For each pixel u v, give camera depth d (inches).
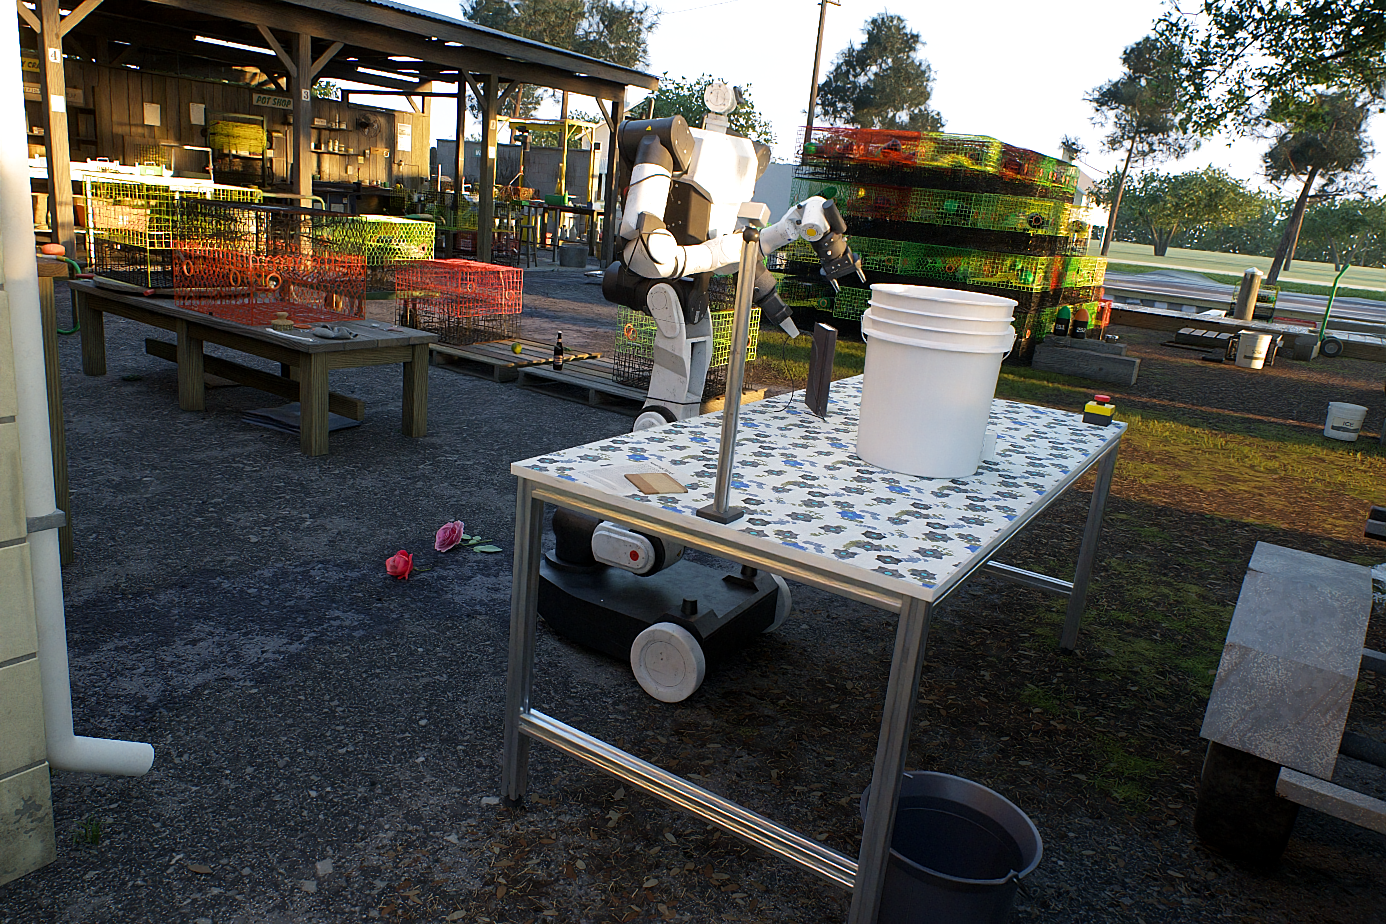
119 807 74.00
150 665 94.52
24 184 59.14
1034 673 111.45
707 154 90.88
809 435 89.31
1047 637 121.67
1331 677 68.80
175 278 191.47
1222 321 552.65
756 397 239.54
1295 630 71.70
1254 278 574.54
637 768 70.57
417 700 93.00
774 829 65.56
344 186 515.22
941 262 387.36
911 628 56.93
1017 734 97.65
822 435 89.81
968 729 97.68
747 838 65.80
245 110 566.97
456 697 94.21
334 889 67.84
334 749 83.96
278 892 67.05
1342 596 72.70
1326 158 1118.94
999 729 98.28
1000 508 72.18
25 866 66.24
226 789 77.31
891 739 58.90
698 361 102.78
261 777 79.22
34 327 61.35
